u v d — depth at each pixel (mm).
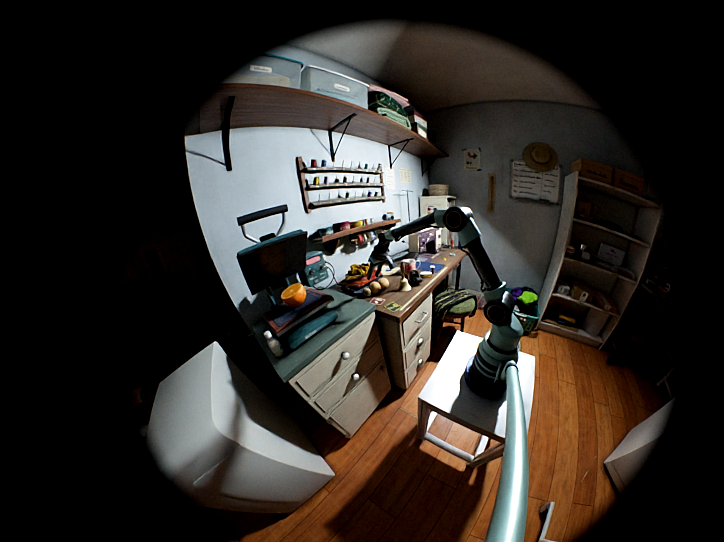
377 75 576
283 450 446
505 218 1492
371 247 1303
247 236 383
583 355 1104
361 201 1072
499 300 365
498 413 422
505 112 824
